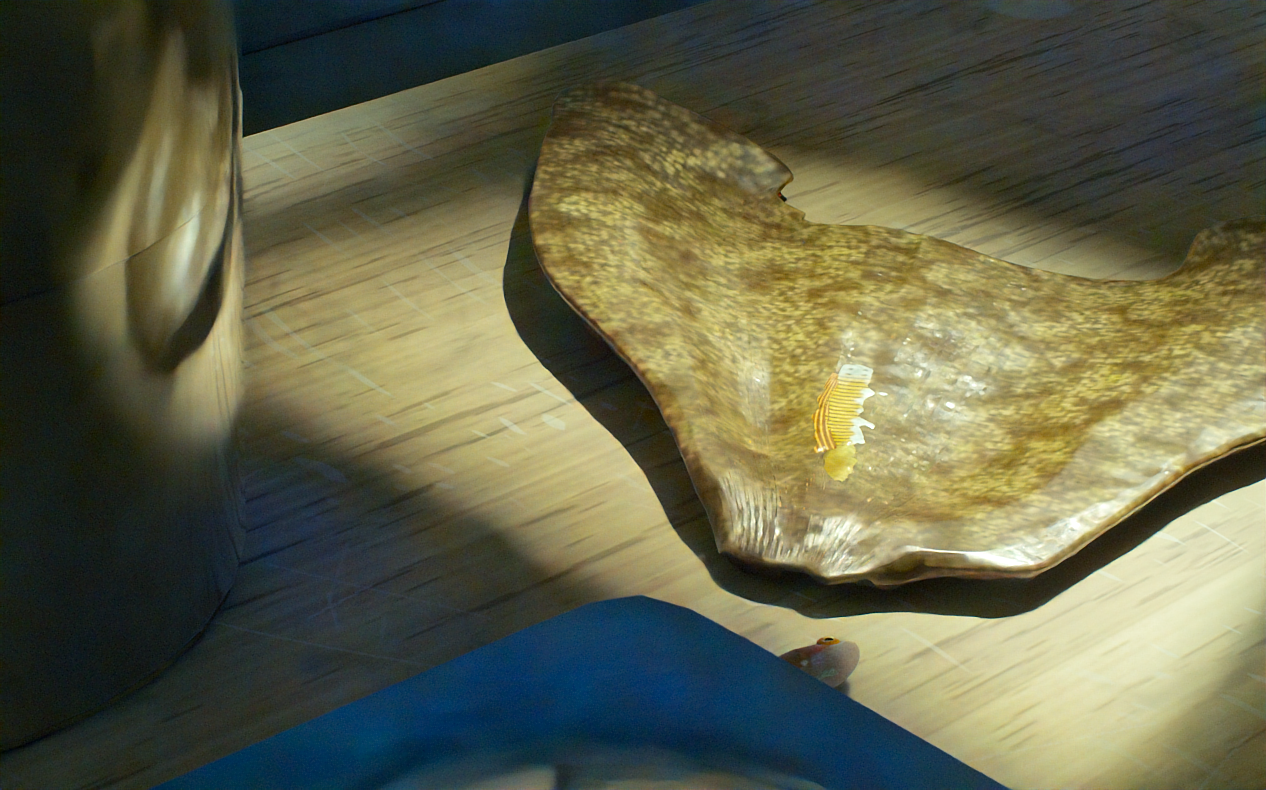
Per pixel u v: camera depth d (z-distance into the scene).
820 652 0.324
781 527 0.347
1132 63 0.501
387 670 0.326
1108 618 0.343
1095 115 0.480
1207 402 0.377
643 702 0.255
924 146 0.465
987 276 0.409
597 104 0.445
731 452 0.359
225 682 0.323
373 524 0.354
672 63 0.492
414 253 0.422
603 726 0.250
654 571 0.348
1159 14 0.523
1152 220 0.444
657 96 0.451
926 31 0.510
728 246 0.415
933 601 0.345
